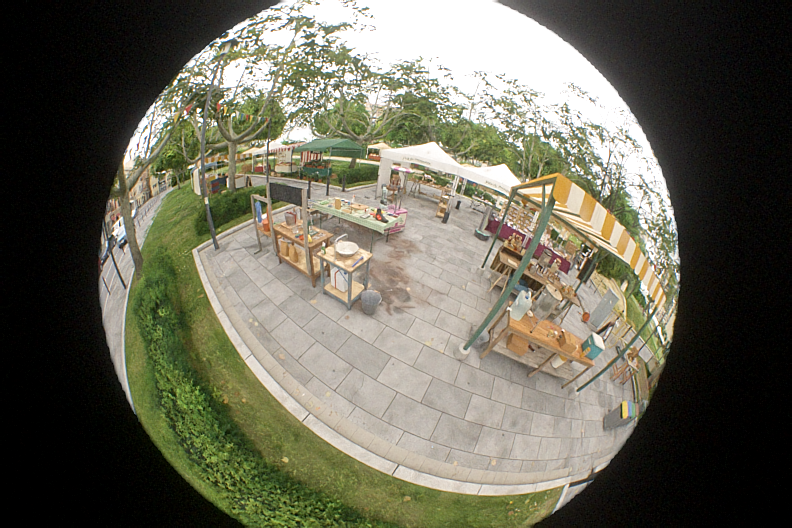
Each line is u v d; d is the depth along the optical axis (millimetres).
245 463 435
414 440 1351
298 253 3211
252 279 2769
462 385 1948
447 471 1007
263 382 1441
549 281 2878
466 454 1168
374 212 4034
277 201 5695
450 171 5456
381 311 2802
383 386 1868
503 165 5347
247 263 3069
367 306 2561
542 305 1607
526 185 1876
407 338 2477
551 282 2866
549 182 1067
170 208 5235
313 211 4485
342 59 3596
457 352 2269
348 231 4710
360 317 2644
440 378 2024
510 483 648
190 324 1526
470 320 2899
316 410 1470
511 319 1904
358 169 9046
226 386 1196
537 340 1698
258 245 3381
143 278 817
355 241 4347
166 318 900
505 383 1946
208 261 2816
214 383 1132
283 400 1365
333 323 2469
